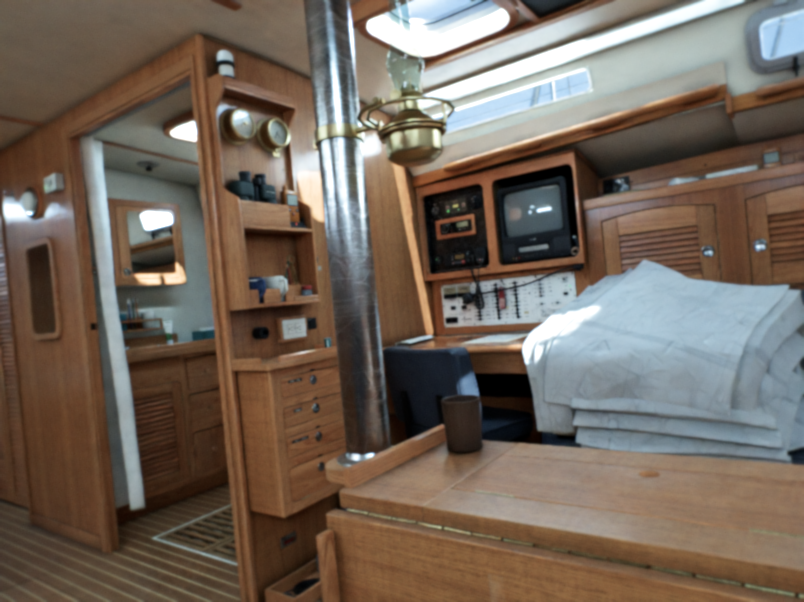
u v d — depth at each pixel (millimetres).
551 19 1899
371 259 927
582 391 1772
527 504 673
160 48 1952
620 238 2371
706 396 1566
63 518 2695
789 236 2030
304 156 2233
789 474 690
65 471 2651
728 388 1530
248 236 1964
